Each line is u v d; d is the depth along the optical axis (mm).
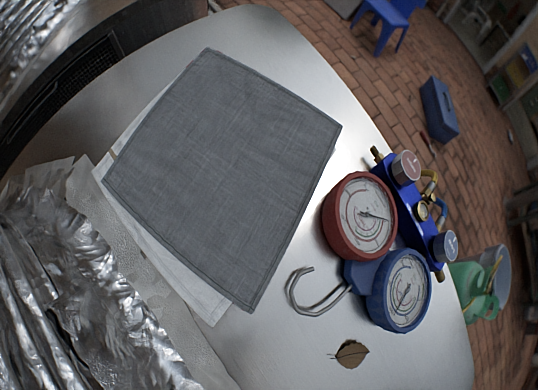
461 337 219
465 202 1045
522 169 1342
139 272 220
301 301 230
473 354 748
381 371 208
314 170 271
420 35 1559
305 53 335
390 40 1402
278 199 257
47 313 109
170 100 283
